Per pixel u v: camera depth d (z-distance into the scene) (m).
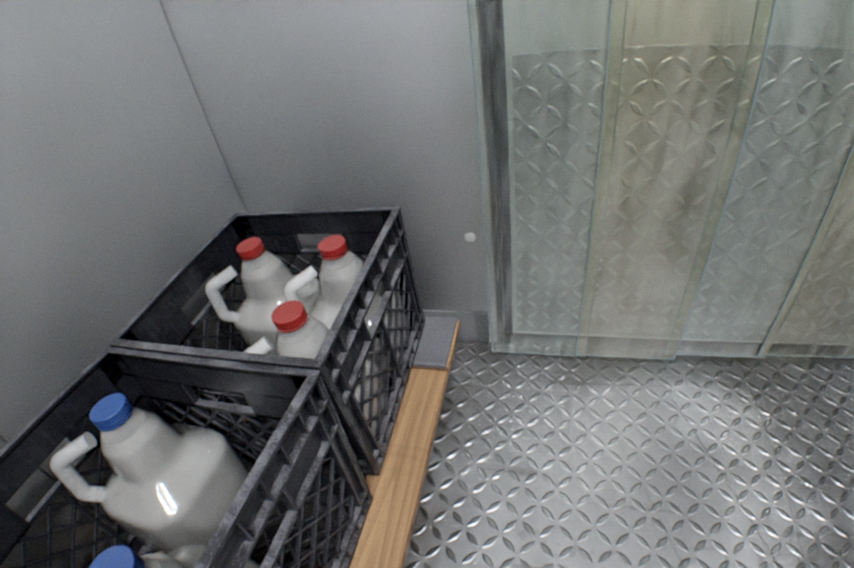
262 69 0.674
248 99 0.715
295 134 0.742
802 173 0.601
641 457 0.701
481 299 0.904
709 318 0.824
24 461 0.389
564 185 0.715
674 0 0.506
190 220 0.733
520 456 0.741
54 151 0.489
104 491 0.464
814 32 0.478
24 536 0.380
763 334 0.817
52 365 0.498
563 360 0.904
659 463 0.686
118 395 0.437
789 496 0.595
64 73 0.488
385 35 0.602
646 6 0.519
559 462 0.720
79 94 0.514
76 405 0.454
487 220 0.774
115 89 0.567
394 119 0.686
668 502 0.632
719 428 0.716
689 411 0.755
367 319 0.646
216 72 0.693
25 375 0.463
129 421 0.449
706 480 0.647
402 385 0.712
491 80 0.669
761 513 0.586
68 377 0.520
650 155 0.647
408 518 0.563
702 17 0.509
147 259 0.647
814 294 0.729
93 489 0.549
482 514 0.668
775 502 0.594
